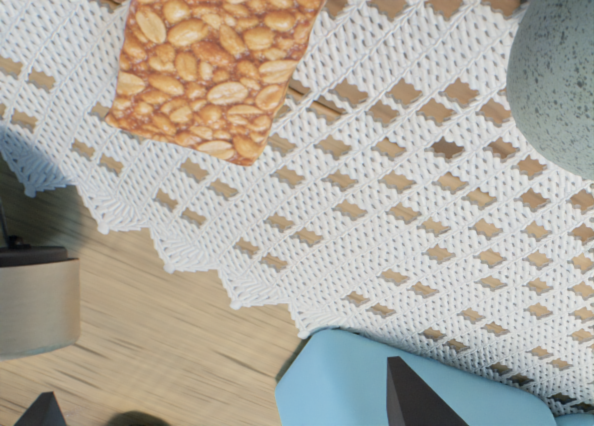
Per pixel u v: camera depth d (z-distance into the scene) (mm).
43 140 235
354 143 238
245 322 326
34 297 232
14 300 225
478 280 296
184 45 188
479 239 274
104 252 289
